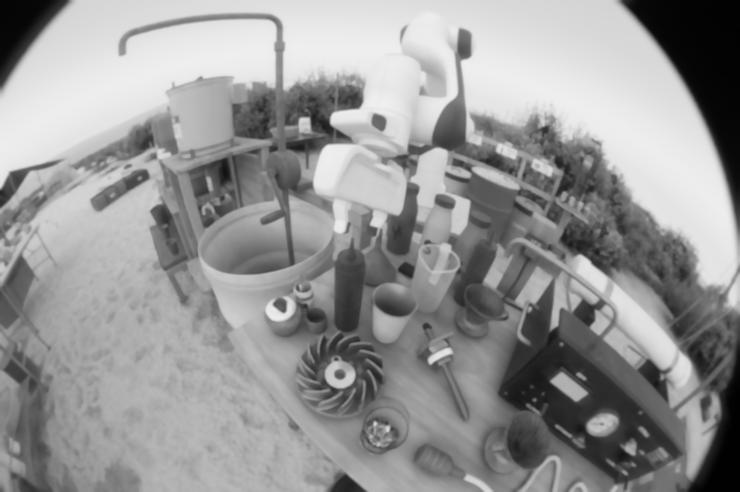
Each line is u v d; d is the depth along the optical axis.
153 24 0.178
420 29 0.291
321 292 0.565
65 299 1.367
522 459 0.249
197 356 1.211
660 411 0.110
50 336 1.036
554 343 0.252
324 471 0.857
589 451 0.227
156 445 0.800
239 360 1.227
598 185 2.498
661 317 1.522
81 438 0.642
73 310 1.293
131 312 1.378
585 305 0.330
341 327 0.477
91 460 0.584
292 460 0.883
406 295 0.448
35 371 0.710
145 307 1.427
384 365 0.436
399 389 0.402
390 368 0.432
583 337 0.239
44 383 0.741
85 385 0.889
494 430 0.323
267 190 1.033
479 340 0.479
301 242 1.100
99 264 1.777
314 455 0.908
